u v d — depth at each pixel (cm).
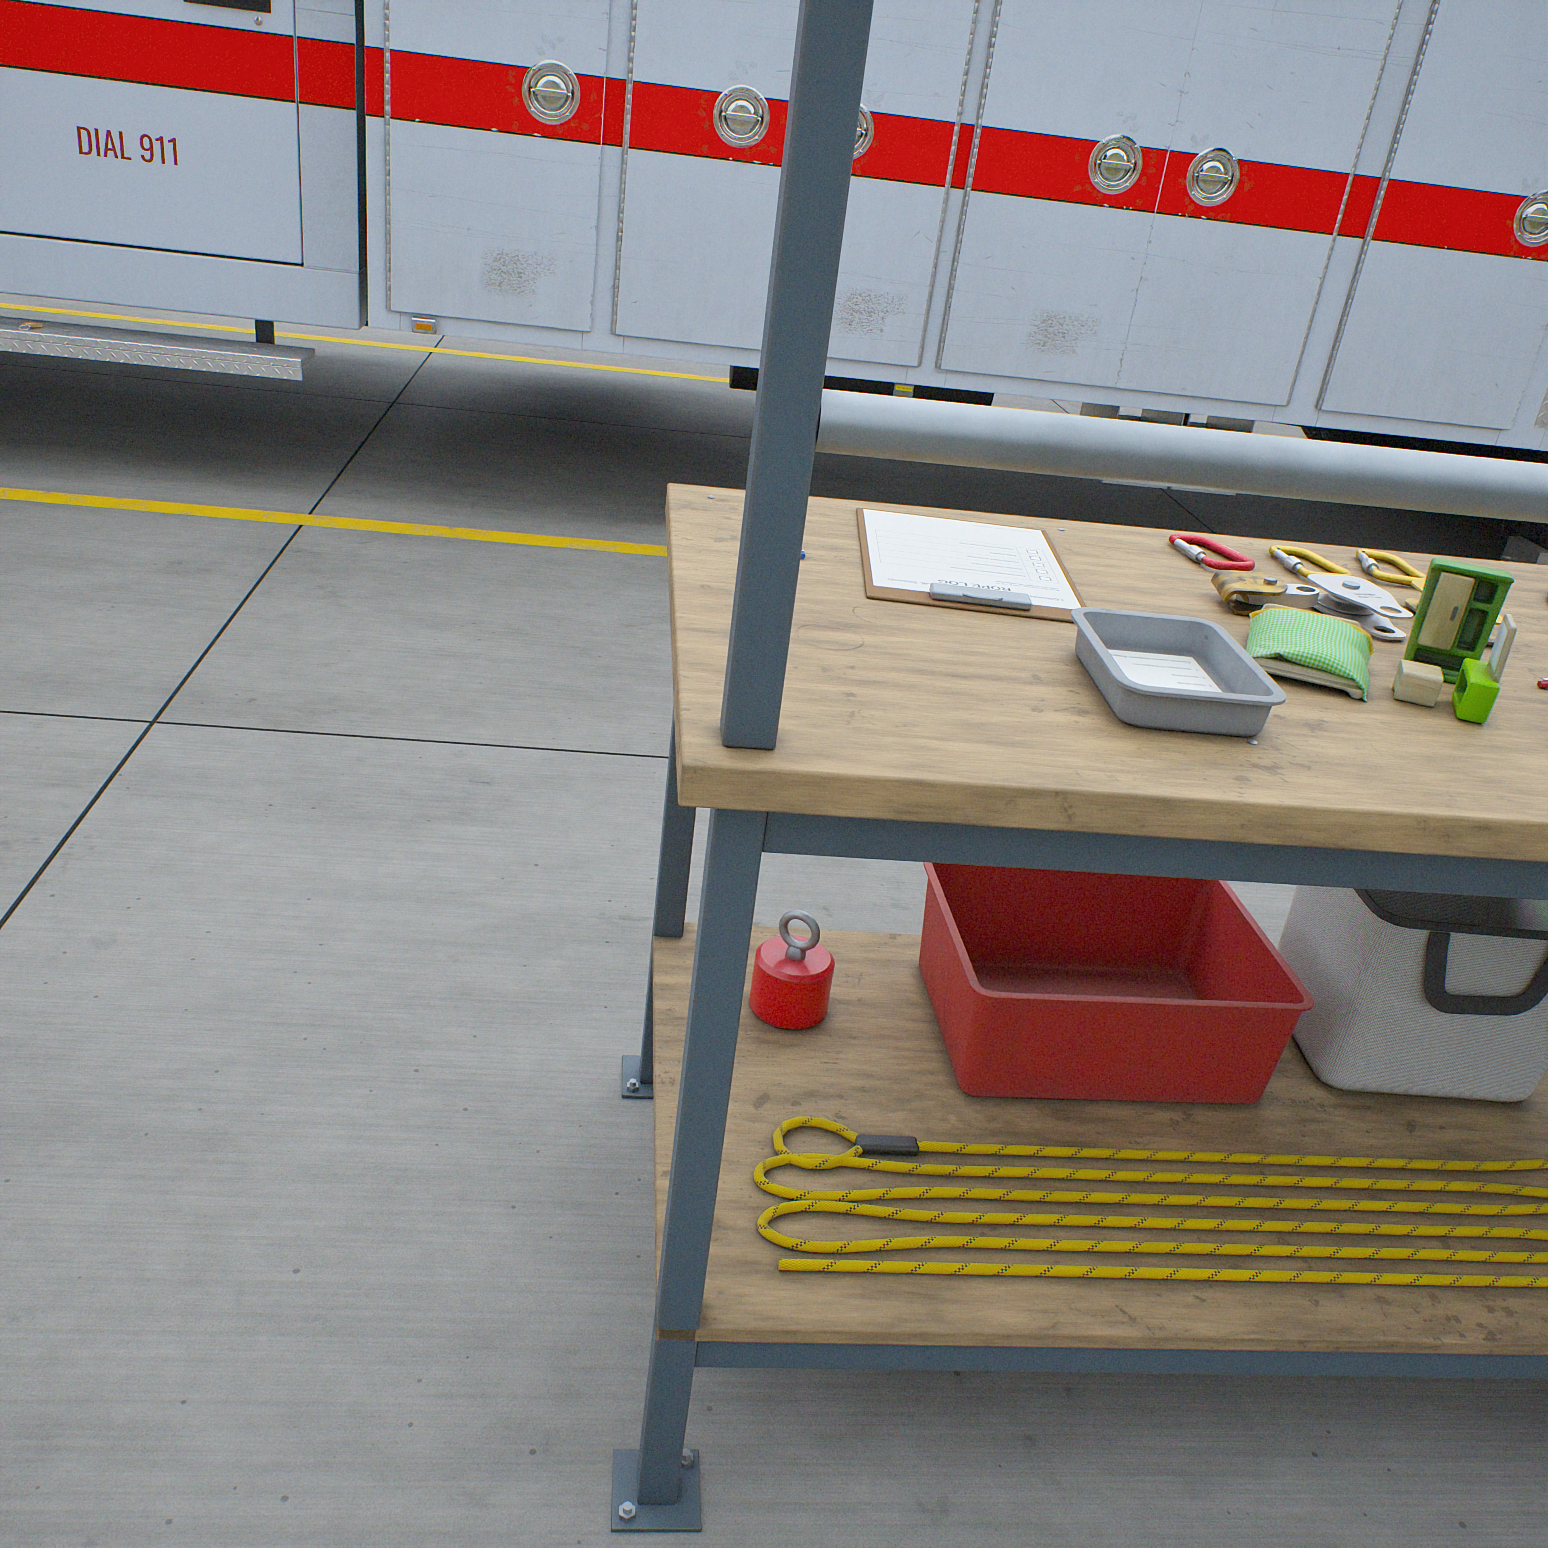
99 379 524.5
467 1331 156.3
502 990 213.6
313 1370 149.4
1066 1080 162.8
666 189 384.7
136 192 394.1
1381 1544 145.7
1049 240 399.1
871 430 91.4
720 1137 118.1
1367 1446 156.6
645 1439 134.9
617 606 370.7
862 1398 154.5
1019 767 104.3
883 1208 143.6
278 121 388.8
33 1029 193.1
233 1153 176.5
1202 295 409.7
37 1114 178.6
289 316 412.5
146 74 380.9
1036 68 378.3
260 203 397.9
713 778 99.0
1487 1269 147.5
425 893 235.4
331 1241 165.6
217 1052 193.3
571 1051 202.5
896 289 401.9
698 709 106.9
